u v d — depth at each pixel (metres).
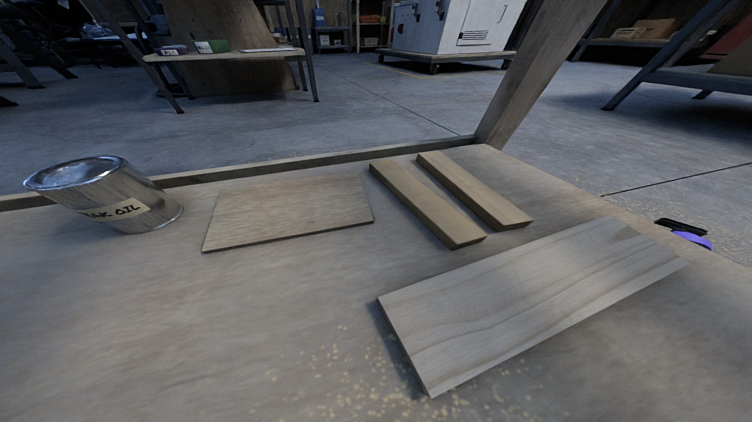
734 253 0.434
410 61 2.944
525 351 0.170
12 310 0.202
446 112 1.175
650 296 0.202
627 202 0.562
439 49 1.989
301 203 0.306
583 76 1.906
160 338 0.181
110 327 0.189
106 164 0.243
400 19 2.328
